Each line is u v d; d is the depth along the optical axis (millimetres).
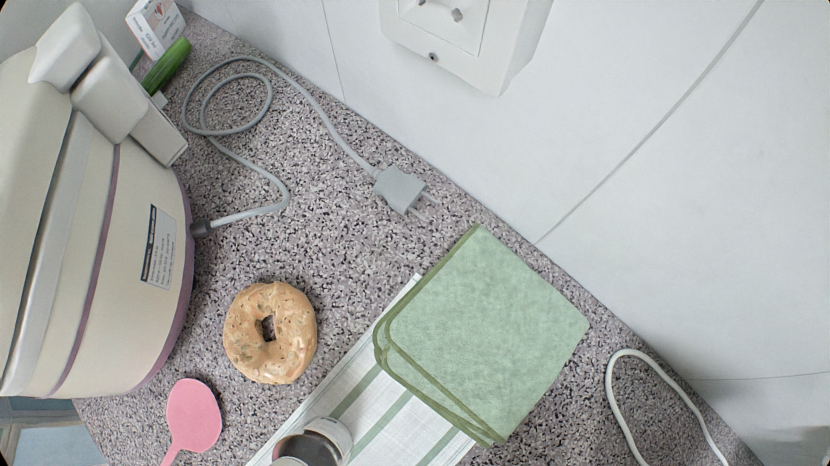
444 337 271
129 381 187
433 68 215
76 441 487
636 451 235
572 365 274
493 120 218
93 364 138
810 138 56
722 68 78
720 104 90
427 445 249
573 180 206
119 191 161
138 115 166
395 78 256
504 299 285
